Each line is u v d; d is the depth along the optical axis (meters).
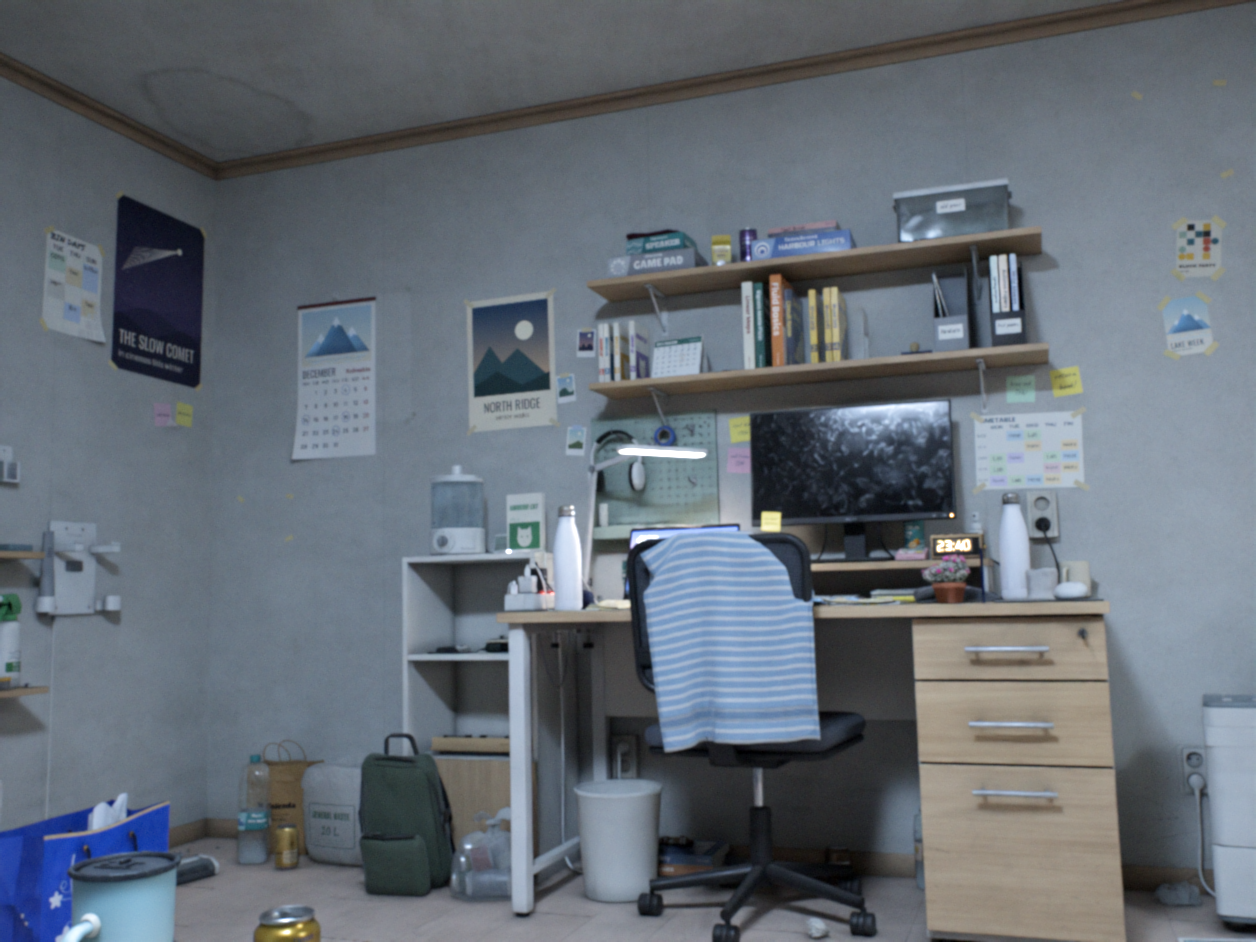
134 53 3.215
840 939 2.542
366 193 3.855
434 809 3.028
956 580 2.531
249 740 3.814
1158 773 2.898
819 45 3.266
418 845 2.967
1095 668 2.396
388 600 3.686
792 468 3.136
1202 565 2.907
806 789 3.188
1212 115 2.995
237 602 3.880
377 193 3.841
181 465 3.827
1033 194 3.129
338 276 3.863
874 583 3.177
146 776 3.600
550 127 3.645
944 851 2.463
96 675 3.435
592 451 3.422
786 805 3.202
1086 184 3.085
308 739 3.739
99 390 3.510
